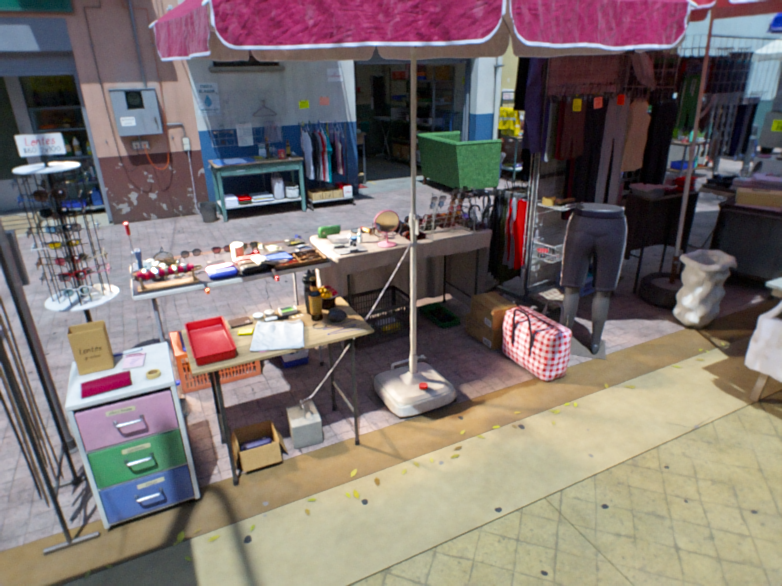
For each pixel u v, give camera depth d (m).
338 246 3.459
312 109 7.632
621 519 2.307
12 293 2.151
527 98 3.577
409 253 3.560
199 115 6.988
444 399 3.064
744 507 2.356
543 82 3.566
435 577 2.059
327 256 3.471
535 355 3.310
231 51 2.789
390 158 11.787
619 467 2.608
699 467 2.597
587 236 3.265
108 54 6.302
